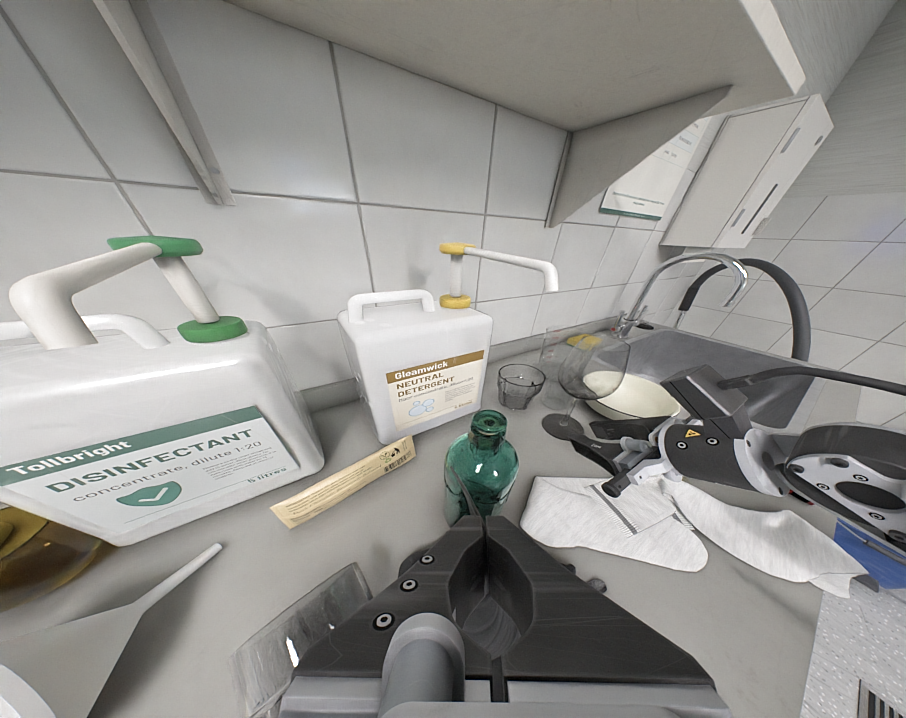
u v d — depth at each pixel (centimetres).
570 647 5.7
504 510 30.0
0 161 18.9
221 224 26.7
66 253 22.7
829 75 74.5
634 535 27.8
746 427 18.3
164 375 18.6
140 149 21.7
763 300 108.2
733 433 18.0
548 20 20.1
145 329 20.4
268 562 24.4
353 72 25.5
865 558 80.0
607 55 23.7
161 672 18.2
